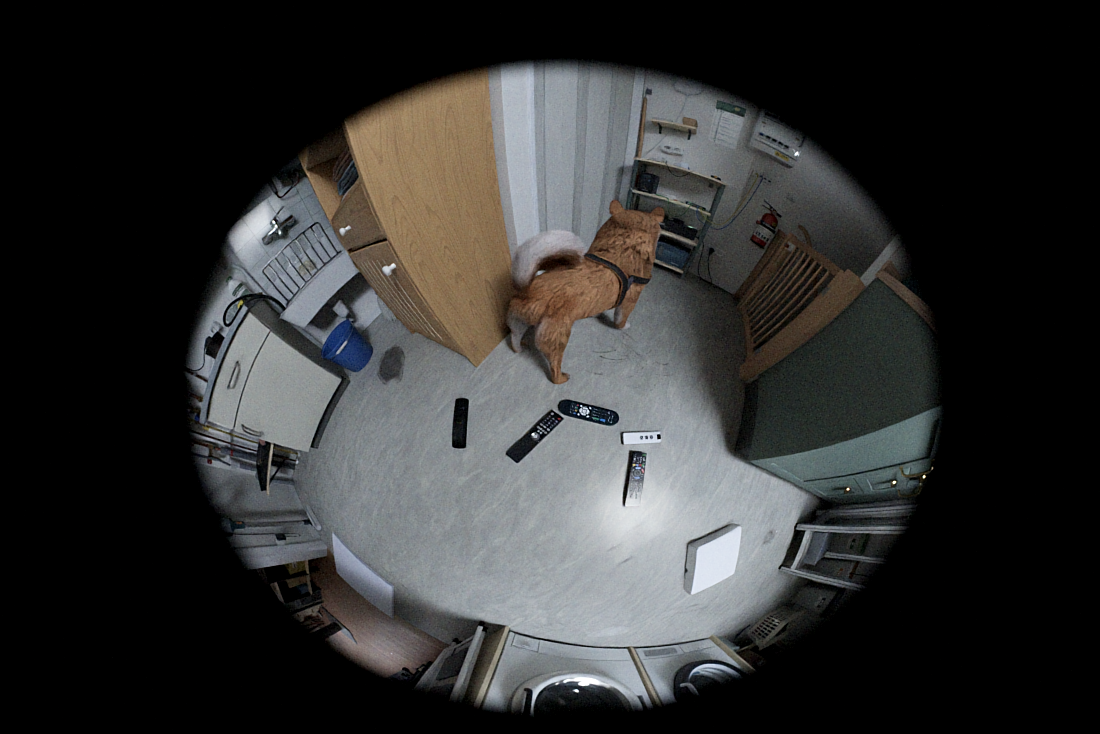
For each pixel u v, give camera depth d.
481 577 0.389
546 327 0.470
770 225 0.346
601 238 0.444
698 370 0.753
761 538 0.381
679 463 0.593
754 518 0.448
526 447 0.604
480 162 0.154
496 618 0.265
